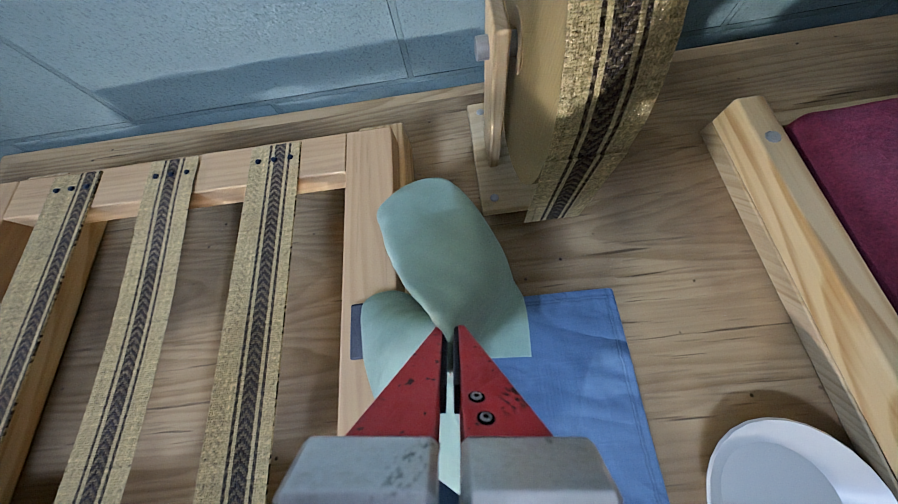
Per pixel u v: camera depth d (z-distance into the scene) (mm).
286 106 409
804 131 256
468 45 352
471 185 334
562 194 217
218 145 391
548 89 155
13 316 244
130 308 241
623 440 240
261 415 200
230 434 198
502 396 69
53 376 304
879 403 206
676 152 322
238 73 357
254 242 245
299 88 384
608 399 250
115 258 348
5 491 267
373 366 170
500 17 184
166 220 263
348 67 363
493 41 188
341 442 50
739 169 285
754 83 342
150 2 281
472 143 339
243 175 272
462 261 156
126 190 280
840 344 224
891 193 222
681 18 121
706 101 340
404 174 289
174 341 307
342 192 348
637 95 142
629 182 316
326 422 267
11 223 289
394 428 59
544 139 172
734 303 267
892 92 321
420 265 146
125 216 299
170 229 260
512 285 266
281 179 264
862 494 206
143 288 246
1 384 225
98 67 334
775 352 251
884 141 235
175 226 260
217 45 324
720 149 303
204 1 284
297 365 286
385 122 377
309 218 340
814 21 371
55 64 327
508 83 259
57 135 419
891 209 219
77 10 282
